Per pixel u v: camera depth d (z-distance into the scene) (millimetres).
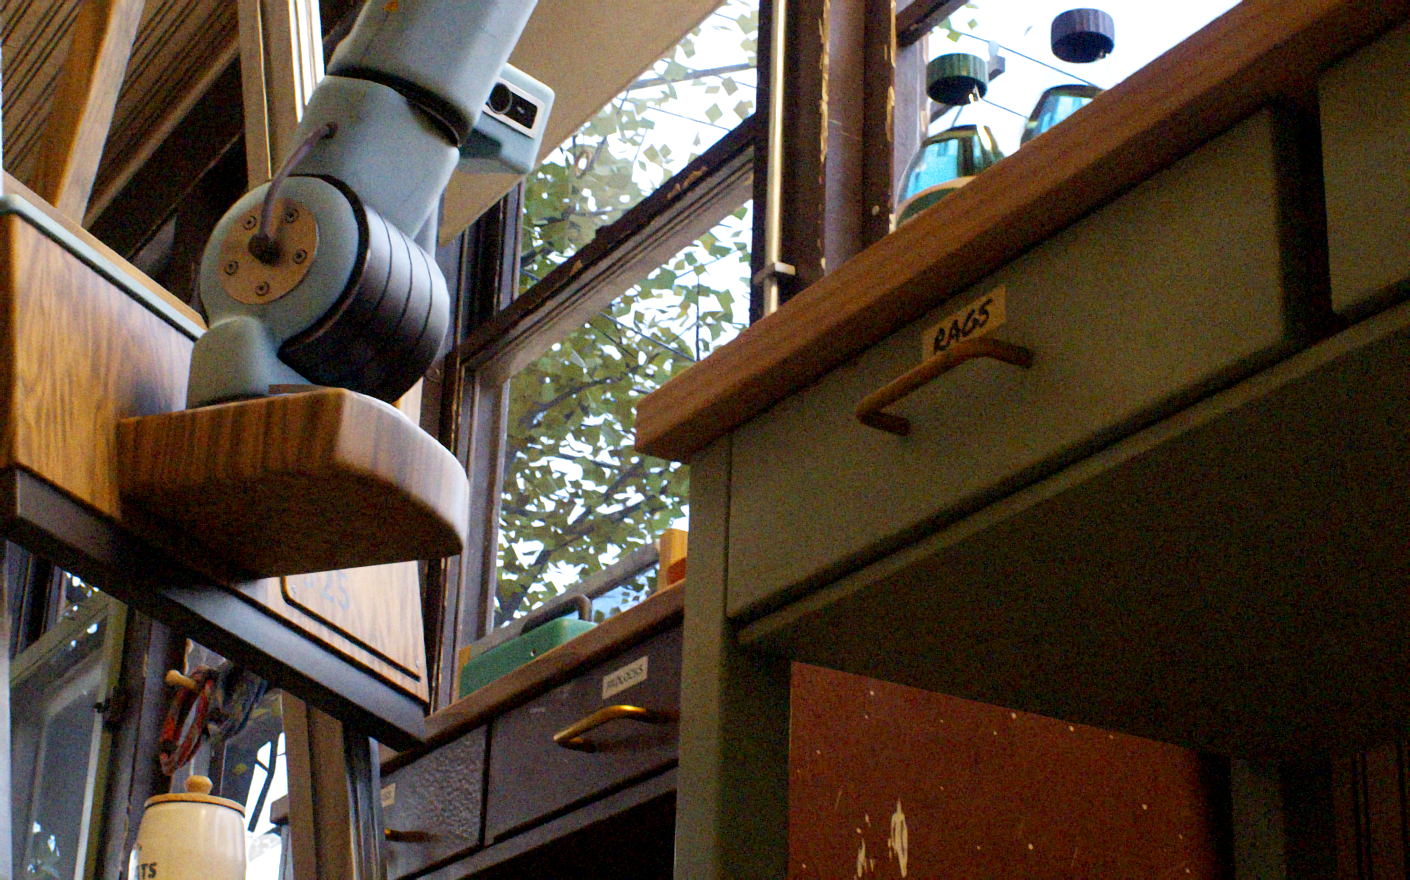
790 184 2822
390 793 2372
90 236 1769
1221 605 1458
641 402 1648
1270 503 1314
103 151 5157
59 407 1485
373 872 1773
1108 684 1597
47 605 5412
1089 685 1600
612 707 1958
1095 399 1279
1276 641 1512
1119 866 1913
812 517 1488
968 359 1330
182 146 4937
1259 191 1205
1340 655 1532
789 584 1494
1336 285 1144
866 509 1439
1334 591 1431
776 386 1542
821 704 1820
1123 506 1324
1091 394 1283
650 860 2132
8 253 1490
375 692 1762
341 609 1735
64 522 1463
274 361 1540
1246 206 1211
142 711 4395
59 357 1501
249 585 1633
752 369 1532
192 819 3127
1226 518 1335
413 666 1812
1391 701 1611
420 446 1534
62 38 4765
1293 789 1753
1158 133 1253
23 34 4757
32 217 1512
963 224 1368
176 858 3102
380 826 1792
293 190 1576
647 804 1969
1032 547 1382
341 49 1625
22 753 4915
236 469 1492
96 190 5315
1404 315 1120
